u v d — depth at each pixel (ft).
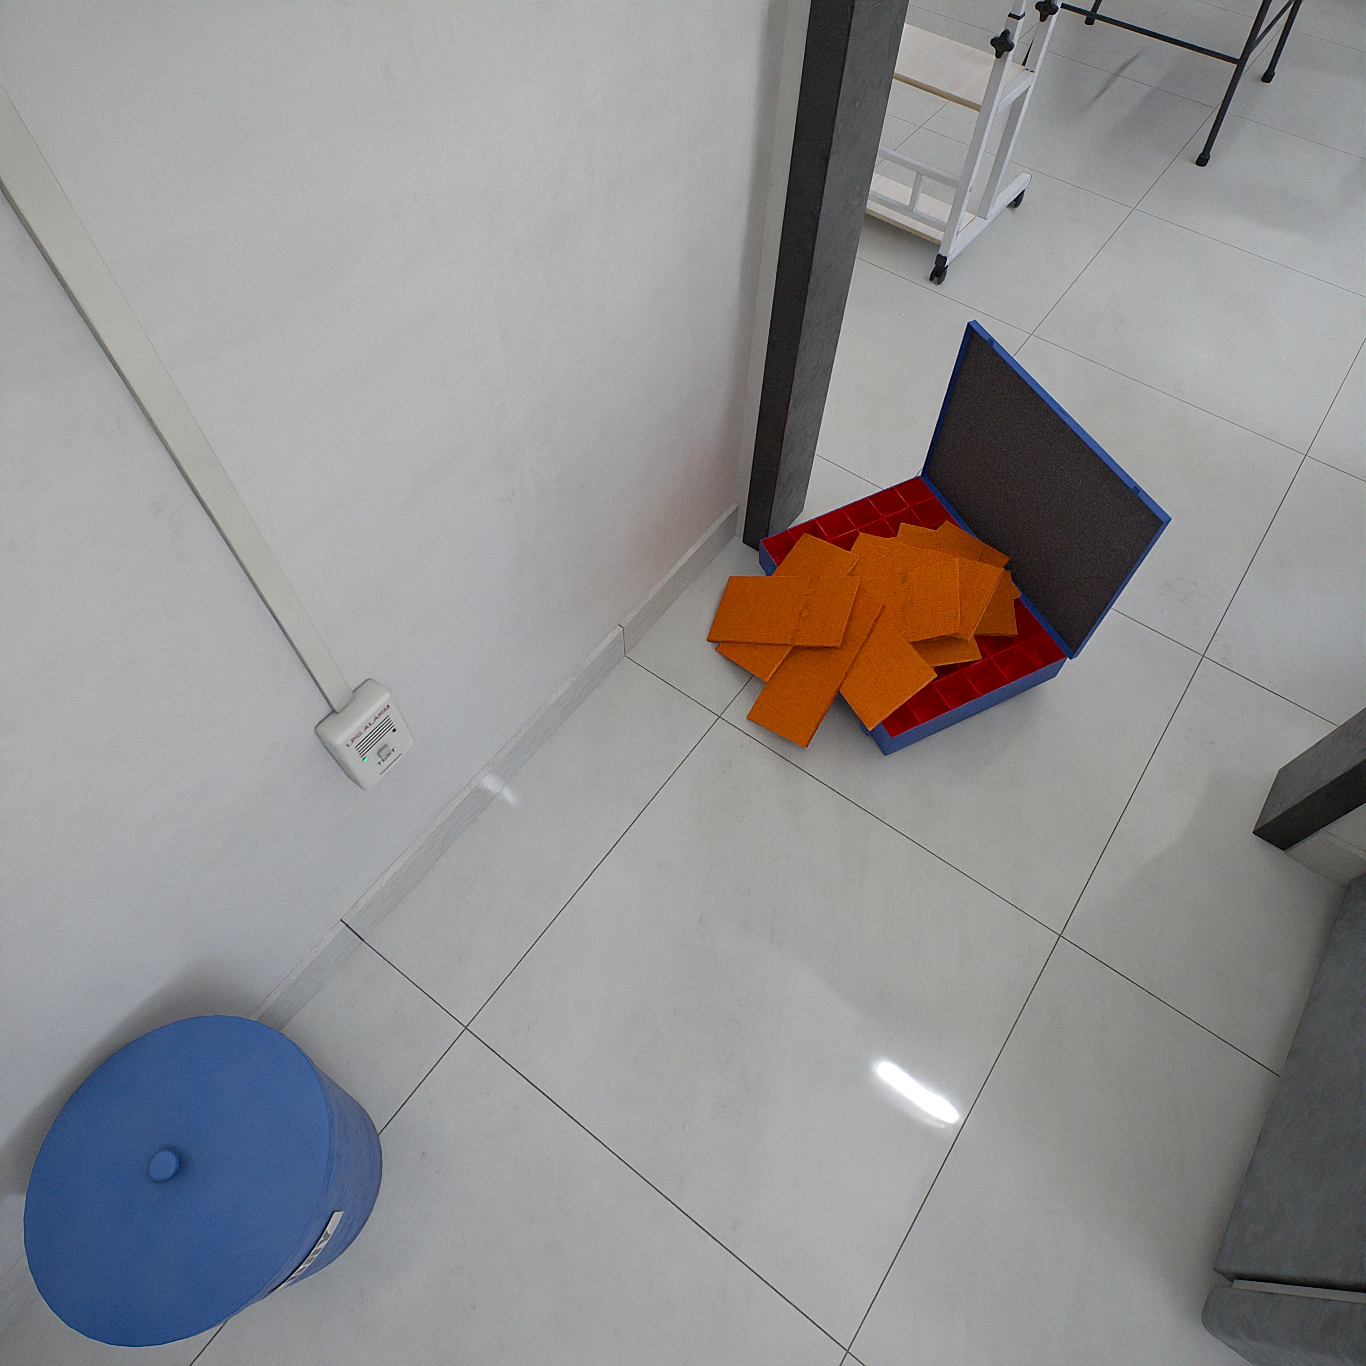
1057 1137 3.801
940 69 5.945
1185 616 5.211
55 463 1.840
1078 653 4.679
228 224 1.873
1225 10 9.114
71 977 2.701
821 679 4.598
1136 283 6.795
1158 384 6.223
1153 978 4.149
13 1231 3.148
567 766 4.634
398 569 2.961
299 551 2.544
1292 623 5.202
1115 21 7.379
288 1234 2.688
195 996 3.310
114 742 2.357
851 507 5.289
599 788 4.575
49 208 1.559
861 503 5.301
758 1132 3.786
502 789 4.561
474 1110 3.805
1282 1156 3.429
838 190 3.571
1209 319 6.596
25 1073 2.759
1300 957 4.213
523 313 2.798
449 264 2.438
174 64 1.633
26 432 1.760
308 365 2.230
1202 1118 3.851
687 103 2.918
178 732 2.529
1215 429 6.008
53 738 2.192
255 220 1.917
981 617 4.431
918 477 5.343
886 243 6.983
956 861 4.418
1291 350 6.438
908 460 5.800
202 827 2.834
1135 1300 3.513
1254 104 8.179
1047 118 7.977
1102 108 8.084
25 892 2.377
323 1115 2.858
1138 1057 3.971
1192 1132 3.822
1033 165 7.587
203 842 2.877
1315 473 5.820
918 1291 3.512
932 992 4.095
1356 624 5.209
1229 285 6.808
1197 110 8.103
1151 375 6.269
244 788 2.904
